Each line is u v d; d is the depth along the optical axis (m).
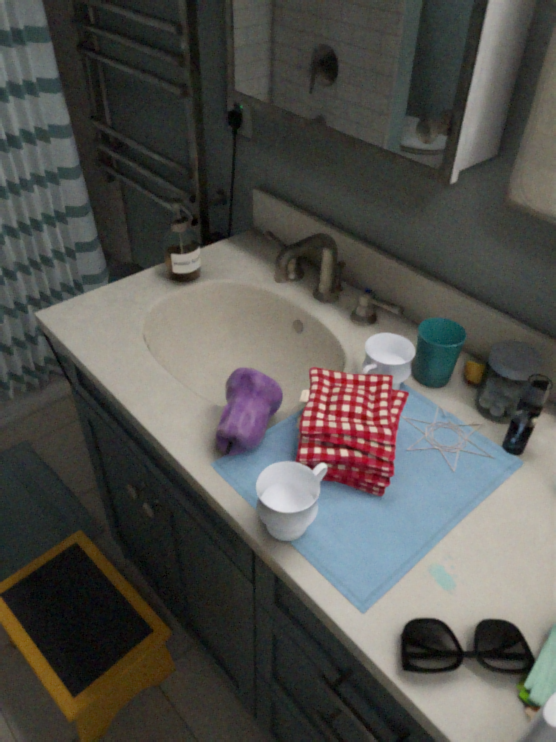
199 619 1.333
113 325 1.137
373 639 0.697
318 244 1.110
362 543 0.792
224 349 1.302
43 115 1.618
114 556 1.739
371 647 0.690
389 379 0.915
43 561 1.476
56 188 1.756
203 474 0.873
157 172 1.705
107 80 1.698
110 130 1.606
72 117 1.949
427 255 1.099
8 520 1.817
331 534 0.801
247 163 1.381
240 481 0.864
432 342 1.044
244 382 0.902
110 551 1.751
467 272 1.048
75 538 1.527
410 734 0.740
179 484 1.039
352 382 0.911
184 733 1.397
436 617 0.719
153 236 1.891
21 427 2.111
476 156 0.875
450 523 0.818
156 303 1.198
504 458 0.909
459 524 0.819
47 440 2.068
